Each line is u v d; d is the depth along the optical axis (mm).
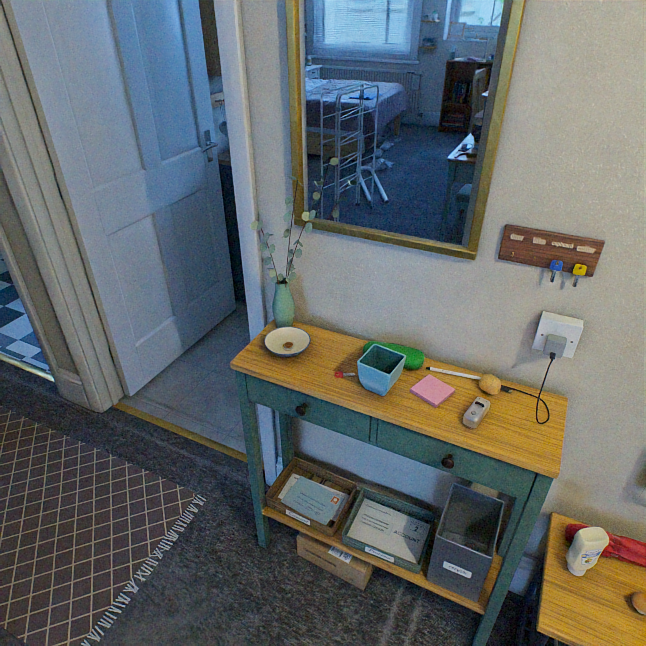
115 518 1860
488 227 1063
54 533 1811
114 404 2358
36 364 2621
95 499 1929
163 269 2393
